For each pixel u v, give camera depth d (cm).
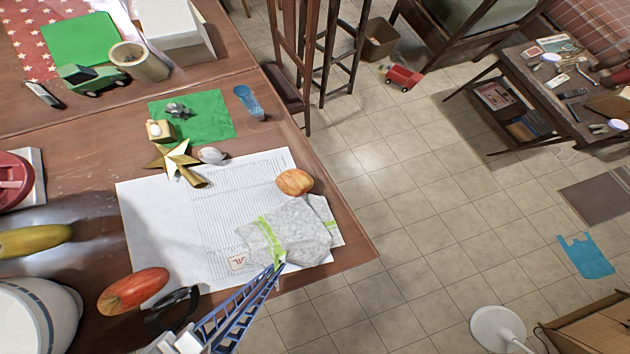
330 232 29.2
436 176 109.4
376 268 98.9
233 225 29.7
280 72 70.9
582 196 107.2
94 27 36.5
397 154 111.8
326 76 86.9
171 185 30.9
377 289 96.9
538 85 74.6
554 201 107.3
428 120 116.6
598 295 97.6
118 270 28.3
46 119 33.1
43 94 32.2
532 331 93.9
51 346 20.5
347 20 131.4
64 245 28.9
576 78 75.5
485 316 92.5
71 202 30.2
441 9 91.8
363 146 112.6
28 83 32.4
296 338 92.0
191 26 29.1
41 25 37.0
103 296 21.5
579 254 101.4
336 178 108.4
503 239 102.7
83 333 26.6
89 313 27.1
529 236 103.2
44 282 23.7
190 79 35.0
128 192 30.6
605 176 109.8
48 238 25.7
